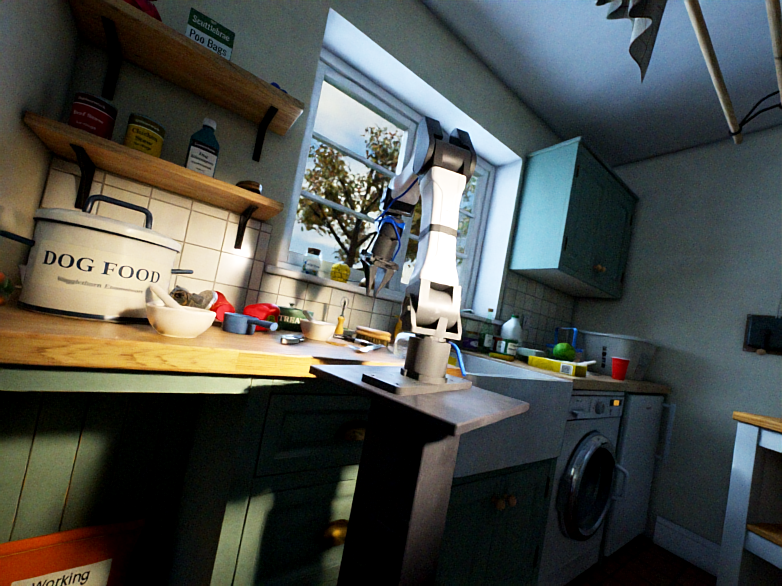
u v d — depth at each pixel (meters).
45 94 0.694
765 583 0.973
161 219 0.919
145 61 0.842
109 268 0.507
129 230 0.517
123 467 0.889
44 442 0.795
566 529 1.230
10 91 0.570
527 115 1.899
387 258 0.802
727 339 1.714
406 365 0.450
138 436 0.903
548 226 1.729
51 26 0.659
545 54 1.538
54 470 0.809
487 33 1.487
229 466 0.553
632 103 1.732
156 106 0.900
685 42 1.361
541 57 1.558
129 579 0.915
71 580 0.747
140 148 0.773
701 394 1.757
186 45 0.760
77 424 0.828
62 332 0.388
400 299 1.409
